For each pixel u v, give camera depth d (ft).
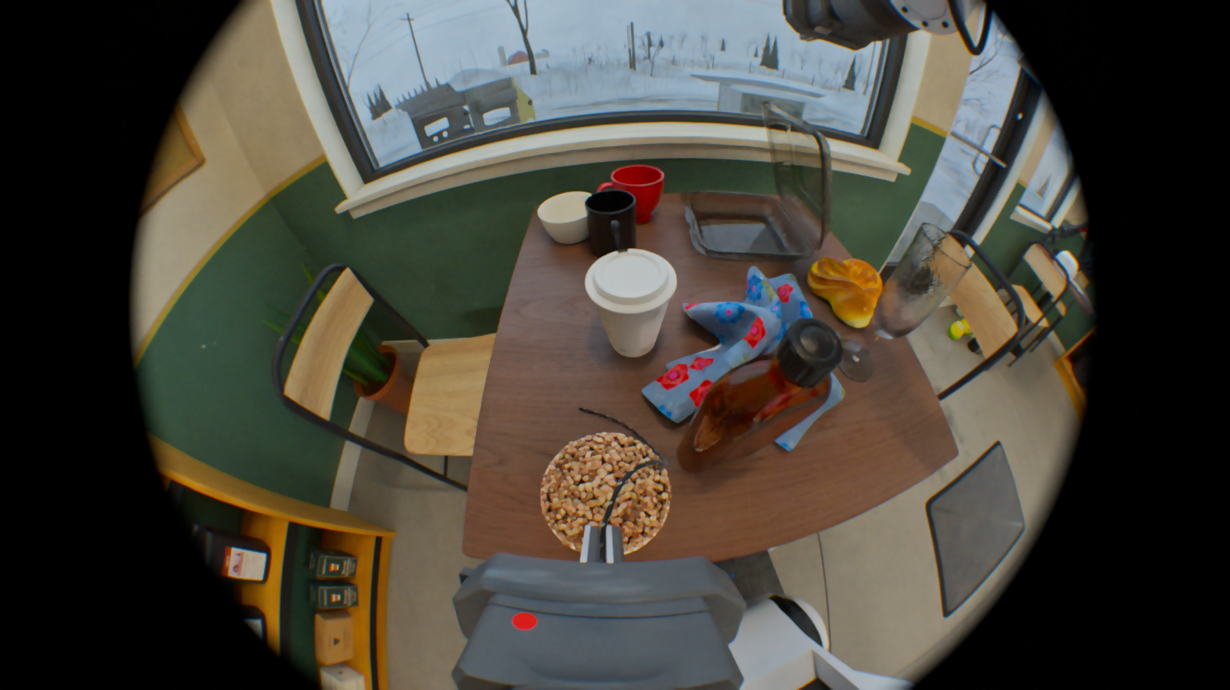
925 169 1.831
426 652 1.295
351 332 1.653
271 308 1.736
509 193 2.326
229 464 0.944
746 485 0.803
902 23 0.264
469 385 2.167
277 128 1.236
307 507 1.579
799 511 0.703
